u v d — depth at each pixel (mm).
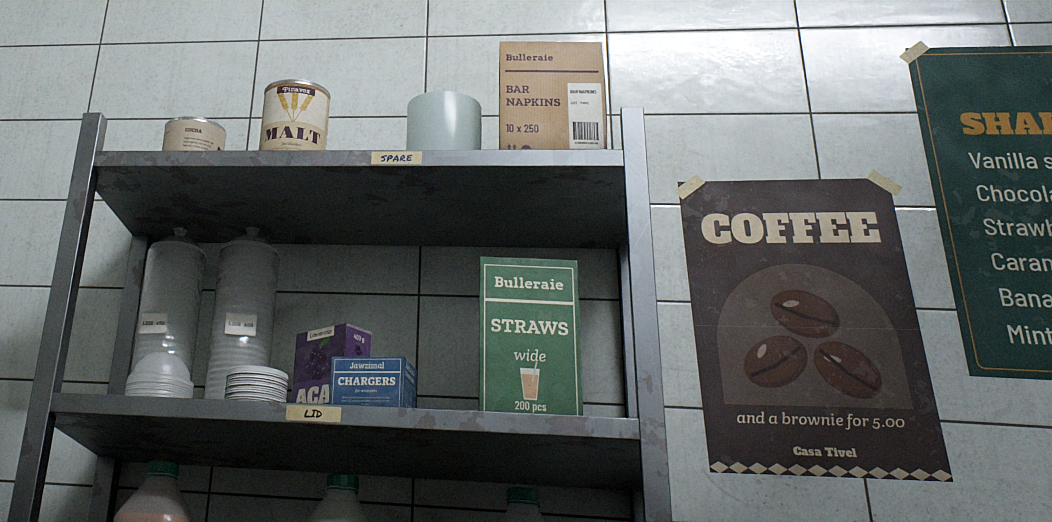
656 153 1945
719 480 1693
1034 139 1837
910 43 1951
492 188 1721
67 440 1908
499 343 1617
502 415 1494
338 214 1858
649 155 1946
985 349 1707
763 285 1809
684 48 2026
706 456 1711
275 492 1805
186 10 2270
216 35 2228
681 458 1716
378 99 2095
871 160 1870
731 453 1705
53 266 2063
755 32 2015
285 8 2227
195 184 1809
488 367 1604
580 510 1709
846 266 1799
